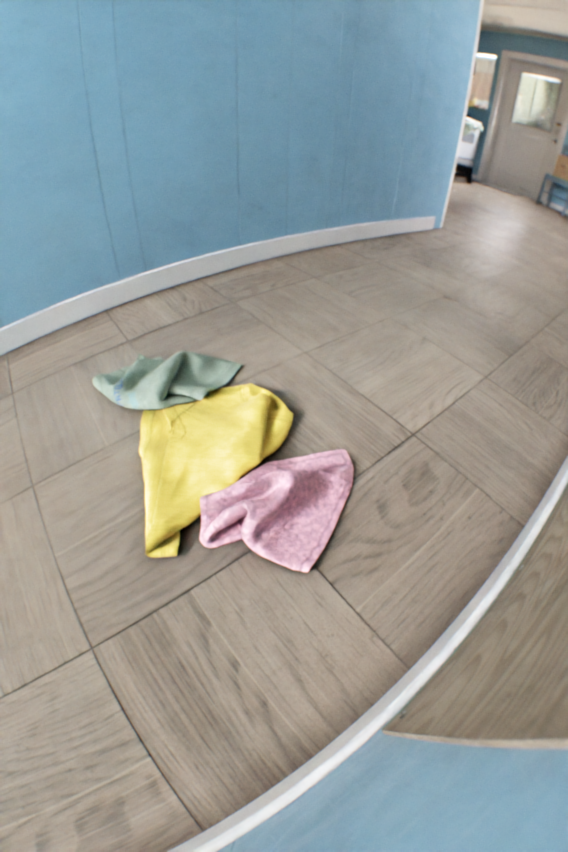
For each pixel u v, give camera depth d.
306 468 0.569
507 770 0.089
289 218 1.126
